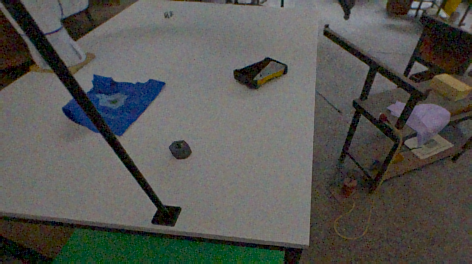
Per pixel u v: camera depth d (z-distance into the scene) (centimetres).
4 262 134.4
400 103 142.4
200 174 66.1
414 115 128.4
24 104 83.8
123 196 61.0
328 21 374.9
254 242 56.2
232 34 125.1
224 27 130.6
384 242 147.3
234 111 84.2
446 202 167.0
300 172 67.4
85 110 32.2
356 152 176.1
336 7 417.1
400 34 349.7
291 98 90.0
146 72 99.2
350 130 163.9
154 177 65.1
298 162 69.8
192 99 88.1
